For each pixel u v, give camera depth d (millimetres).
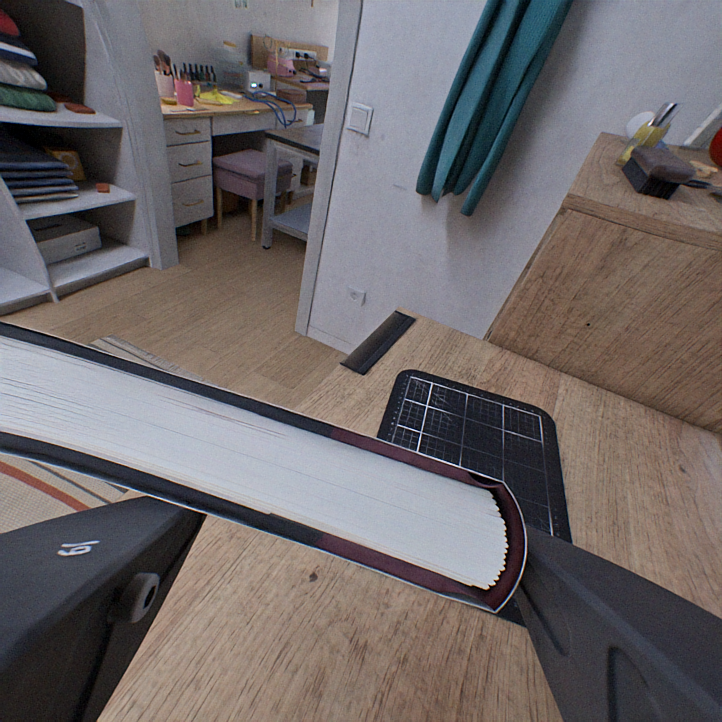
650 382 625
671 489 521
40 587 53
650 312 571
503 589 76
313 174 3444
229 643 315
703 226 507
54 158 1760
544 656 78
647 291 558
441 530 82
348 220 1586
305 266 1792
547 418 573
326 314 1908
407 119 1301
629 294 569
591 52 1060
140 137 1791
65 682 57
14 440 89
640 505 491
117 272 2120
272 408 88
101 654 62
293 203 3354
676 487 526
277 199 3306
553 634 77
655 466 546
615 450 555
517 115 1066
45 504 1208
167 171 1965
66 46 1694
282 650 318
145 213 2033
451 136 1152
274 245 2725
